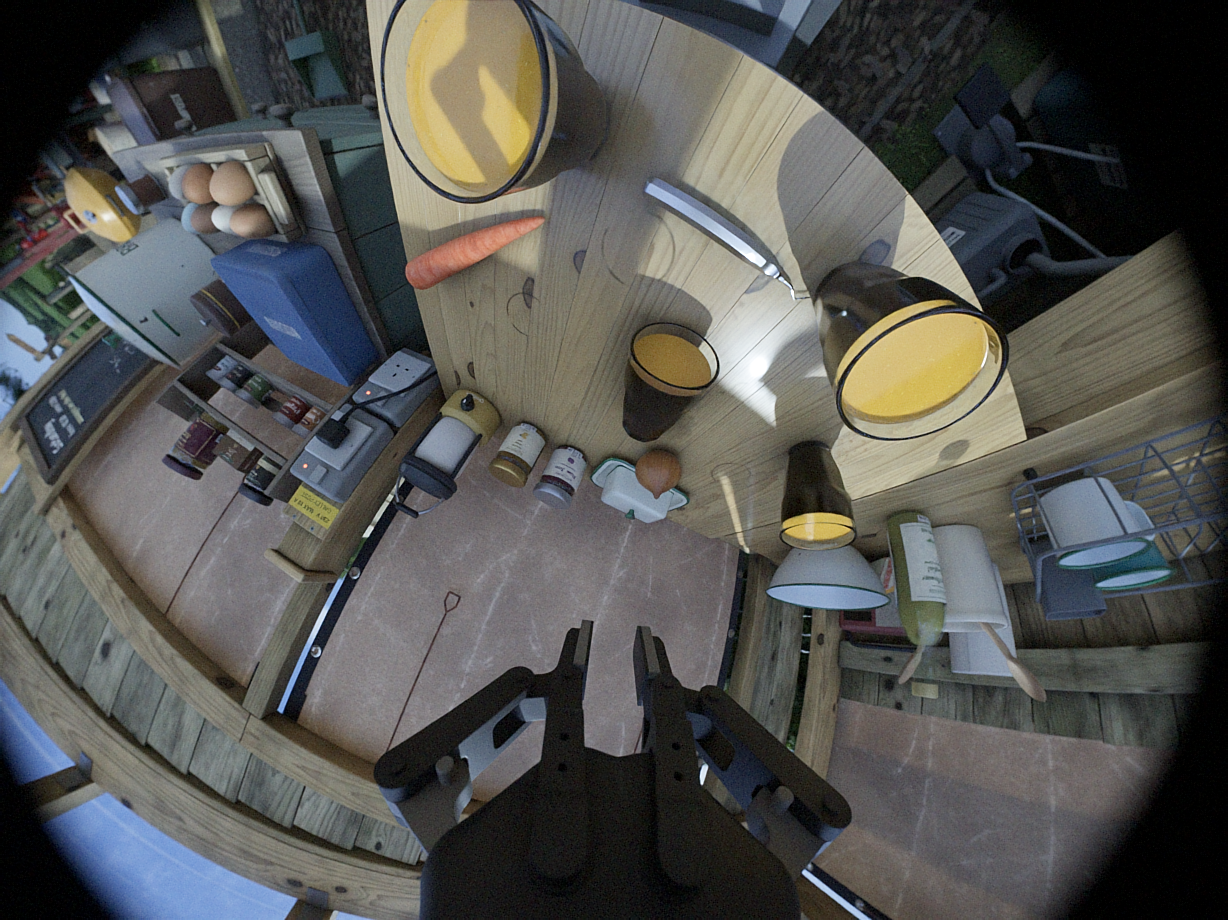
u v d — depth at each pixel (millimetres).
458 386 407
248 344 351
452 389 420
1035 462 107
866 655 489
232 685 212
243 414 386
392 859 188
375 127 152
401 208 159
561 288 211
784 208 103
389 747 291
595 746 406
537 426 439
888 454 213
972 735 199
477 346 310
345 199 172
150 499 233
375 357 381
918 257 82
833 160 69
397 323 378
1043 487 113
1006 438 117
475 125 55
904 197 64
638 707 462
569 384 325
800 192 91
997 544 206
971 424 134
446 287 236
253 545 325
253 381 312
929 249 75
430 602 425
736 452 323
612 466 468
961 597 188
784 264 131
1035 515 127
